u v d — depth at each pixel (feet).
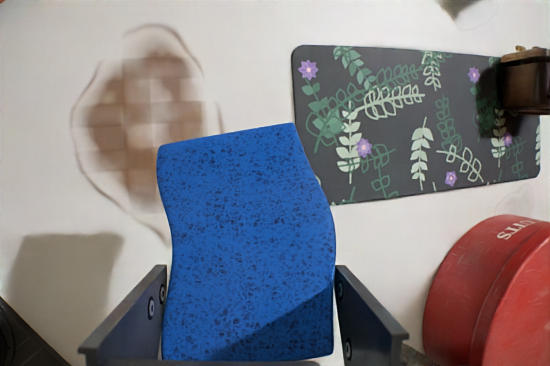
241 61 0.975
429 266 1.198
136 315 0.382
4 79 0.813
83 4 0.852
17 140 0.833
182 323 0.483
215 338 0.471
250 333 0.469
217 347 0.466
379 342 0.340
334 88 1.041
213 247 0.520
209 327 0.477
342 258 1.101
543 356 1.012
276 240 0.515
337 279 0.524
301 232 0.516
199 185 0.561
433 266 1.203
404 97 1.108
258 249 0.513
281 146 0.572
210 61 0.953
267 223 0.526
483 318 0.965
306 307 0.475
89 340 0.286
